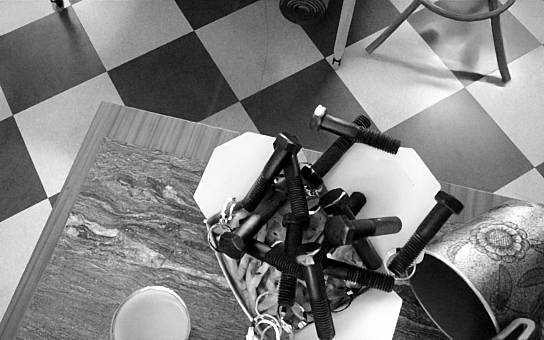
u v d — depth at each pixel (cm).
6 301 116.8
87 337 41.0
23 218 124.9
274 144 33.0
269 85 138.9
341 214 28.8
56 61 143.5
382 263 31.3
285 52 143.1
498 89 136.8
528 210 36.7
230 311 41.6
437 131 132.1
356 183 32.7
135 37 146.3
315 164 32.4
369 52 140.5
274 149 32.9
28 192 127.6
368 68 140.4
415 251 29.3
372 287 30.0
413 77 138.9
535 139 130.6
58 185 128.2
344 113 134.8
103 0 152.1
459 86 137.5
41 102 138.2
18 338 41.1
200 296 42.1
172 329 40.6
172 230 44.4
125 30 147.4
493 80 138.0
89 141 48.3
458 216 44.6
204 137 48.2
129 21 148.7
